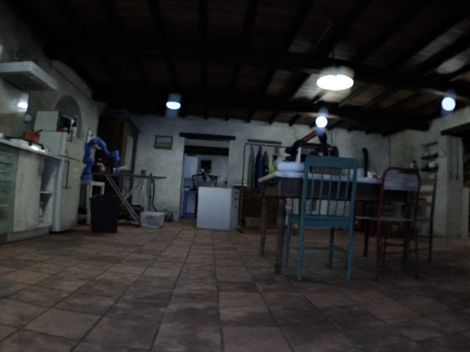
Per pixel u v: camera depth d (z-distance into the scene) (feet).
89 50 10.803
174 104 17.089
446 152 16.756
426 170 19.430
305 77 13.850
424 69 11.530
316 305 4.852
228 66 13.814
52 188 9.951
